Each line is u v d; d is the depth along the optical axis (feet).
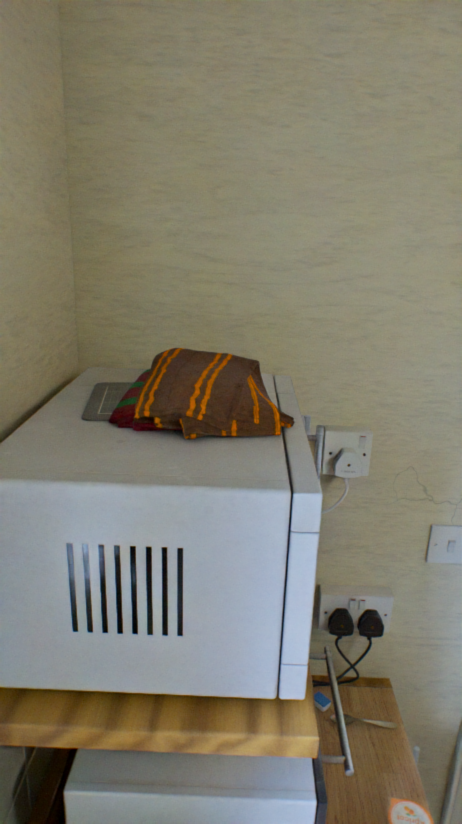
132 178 3.048
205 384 2.255
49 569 1.893
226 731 1.966
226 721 2.006
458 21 2.794
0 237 2.255
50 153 2.774
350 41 2.829
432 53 2.839
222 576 1.889
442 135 2.954
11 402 2.424
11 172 2.334
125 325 3.299
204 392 2.218
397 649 3.983
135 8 2.802
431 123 2.938
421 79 2.875
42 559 1.881
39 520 1.836
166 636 1.970
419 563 3.762
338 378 3.375
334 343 3.309
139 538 1.850
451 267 3.162
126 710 2.036
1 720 1.977
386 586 3.823
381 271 3.176
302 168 3.016
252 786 2.331
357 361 3.340
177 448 2.094
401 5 2.777
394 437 3.486
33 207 2.584
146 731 1.960
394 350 3.315
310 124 2.949
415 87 2.887
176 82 2.900
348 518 3.667
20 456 1.974
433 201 3.056
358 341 3.303
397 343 3.302
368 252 3.145
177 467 1.931
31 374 2.639
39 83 2.598
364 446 3.364
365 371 3.358
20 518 1.835
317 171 3.020
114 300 3.254
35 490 1.802
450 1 2.768
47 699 2.070
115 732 1.961
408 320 3.259
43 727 1.962
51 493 1.804
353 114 2.931
